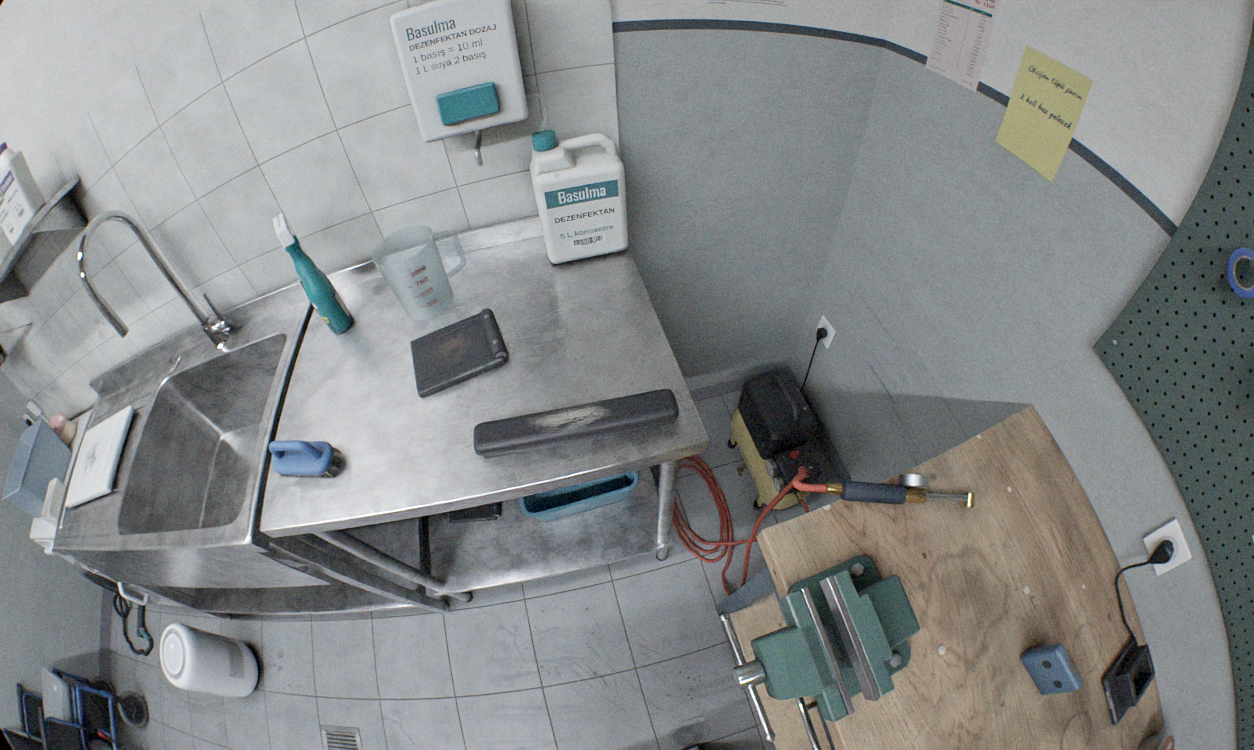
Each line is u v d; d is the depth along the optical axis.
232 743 0.697
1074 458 0.515
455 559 1.111
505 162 0.776
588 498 1.113
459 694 1.023
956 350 0.812
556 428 0.573
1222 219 0.153
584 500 1.109
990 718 0.310
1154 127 0.226
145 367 0.728
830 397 1.423
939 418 0.905
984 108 0.544
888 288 1.007
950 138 0.657
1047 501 0.491
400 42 0.461
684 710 1.007
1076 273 0.466
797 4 0.629
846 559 0.490
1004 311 0.654
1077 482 0.499
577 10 0.576
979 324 0.729
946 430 0.884
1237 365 0.163
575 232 0.791
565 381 0.665
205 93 0.408
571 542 1.150
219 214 0.596
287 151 0.582
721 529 1.363
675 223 1.019
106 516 0.443
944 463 0.562
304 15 0.410
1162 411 0.311
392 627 1.145
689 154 0.877
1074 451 0.515
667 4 0.604
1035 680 0.316
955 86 0.586
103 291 0.517
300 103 0.528
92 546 0.378
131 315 0.615
